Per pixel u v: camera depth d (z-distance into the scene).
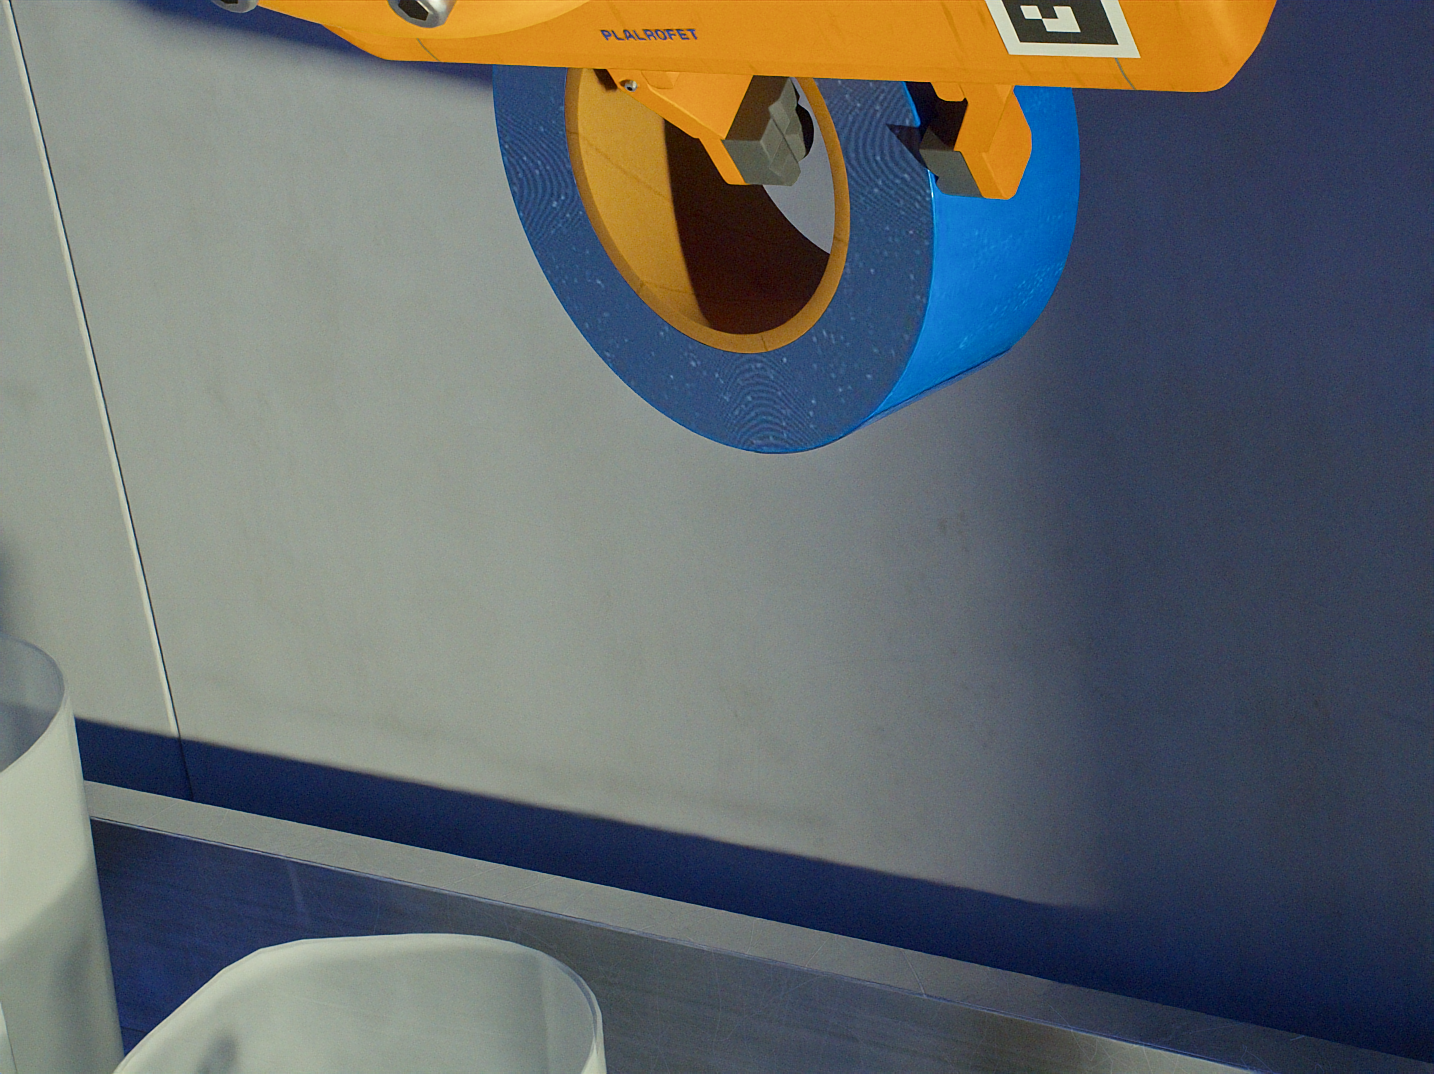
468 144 0.940
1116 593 0.883
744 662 0.964
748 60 0.609
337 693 1.061
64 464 1.086
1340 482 0.832
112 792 1.052
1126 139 0.826
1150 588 0.876
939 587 0.914
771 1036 0.917
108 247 1.034
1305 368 0.824
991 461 0.887
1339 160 0.797
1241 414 0.840
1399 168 0.789
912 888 0.964
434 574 1.017
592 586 0.984
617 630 0.986
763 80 0.659
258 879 1.006
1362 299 0.808
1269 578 0.855
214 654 1.085
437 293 0.970
